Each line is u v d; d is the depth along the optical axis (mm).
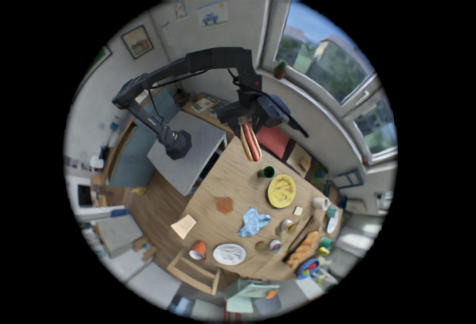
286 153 807
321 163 781
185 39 330
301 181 449
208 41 347
